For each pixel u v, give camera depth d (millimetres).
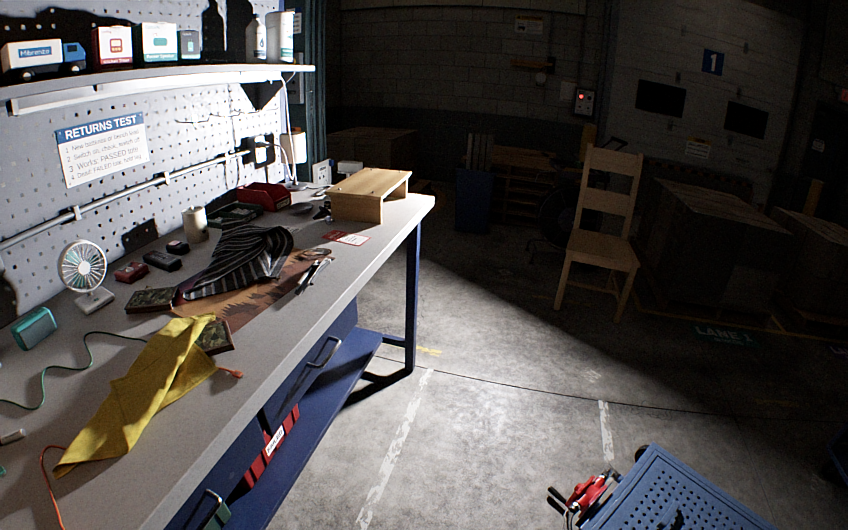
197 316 689
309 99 2549
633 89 3906
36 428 367
